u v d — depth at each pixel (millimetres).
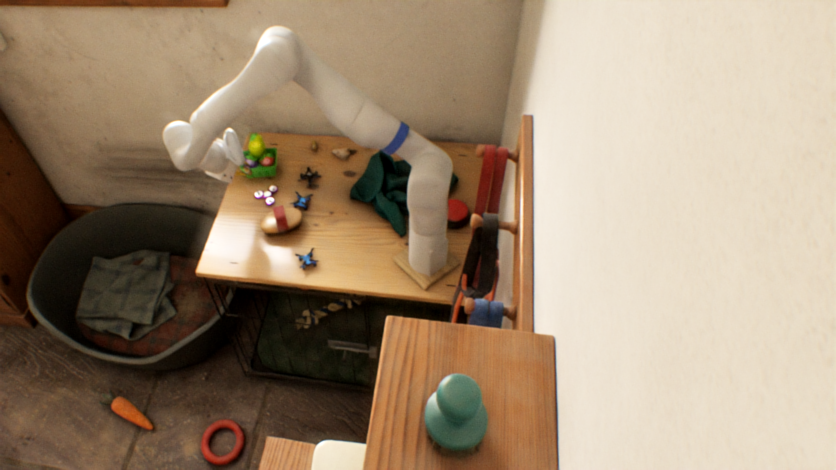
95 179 2374
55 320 2255
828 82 201
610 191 471
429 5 1535
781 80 231
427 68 1677
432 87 1722
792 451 202
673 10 363
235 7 1655
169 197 2364
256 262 1653
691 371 288
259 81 1202
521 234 887
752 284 239
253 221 1741
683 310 305
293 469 1115
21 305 2333
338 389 2076
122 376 2237
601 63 545
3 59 1983
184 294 2320
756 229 239
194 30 1741
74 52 1897
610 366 426
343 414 2049
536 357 628
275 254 1661
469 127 1803
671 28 364
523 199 923
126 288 2333
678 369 304
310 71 1251
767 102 240
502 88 1677
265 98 1880
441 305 2165
